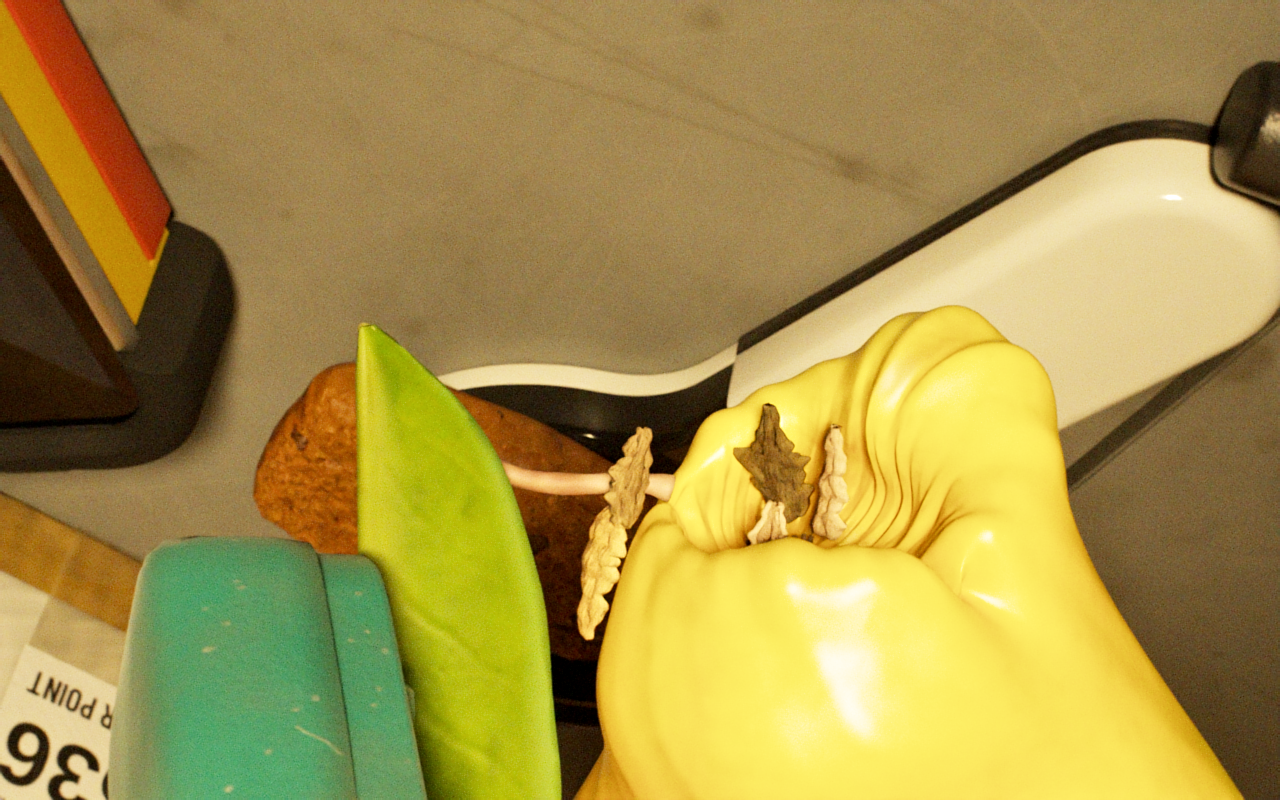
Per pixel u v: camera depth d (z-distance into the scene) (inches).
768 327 16.53
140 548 19.71
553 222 16.21
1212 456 16.92
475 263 16.62
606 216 16.09
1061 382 15.66
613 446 16.86
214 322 16.32
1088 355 15.43
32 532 19.31
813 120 15.18
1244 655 18.52
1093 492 17.40
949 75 14.75
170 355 15.85
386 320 17.19
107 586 19.46
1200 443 16.84
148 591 4.80
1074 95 14.72
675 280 16.44
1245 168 13.90
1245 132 13.89
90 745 18.69
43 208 14.84
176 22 15.41
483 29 15.05
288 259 16.88
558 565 17.05
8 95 14.55
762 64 14.91
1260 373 16.25
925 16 14.45
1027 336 15.39
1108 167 14.64
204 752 4.42
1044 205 14.86
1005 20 14.38
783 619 4.93
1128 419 17.10
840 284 16.14
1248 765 19.56
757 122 15.27
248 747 4.42
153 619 4.73
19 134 14.56
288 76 15.60
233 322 17.46
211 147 16.18
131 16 15.43
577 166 15.79
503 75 15.30
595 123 15.48
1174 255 14.68
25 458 16.55
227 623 4.66
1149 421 16.82
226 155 16.22
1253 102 13.90
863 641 4.93
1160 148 14.60
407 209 16.33
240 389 18.01
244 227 16.71
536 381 17.16
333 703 4.54
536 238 16.34
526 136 15.66
